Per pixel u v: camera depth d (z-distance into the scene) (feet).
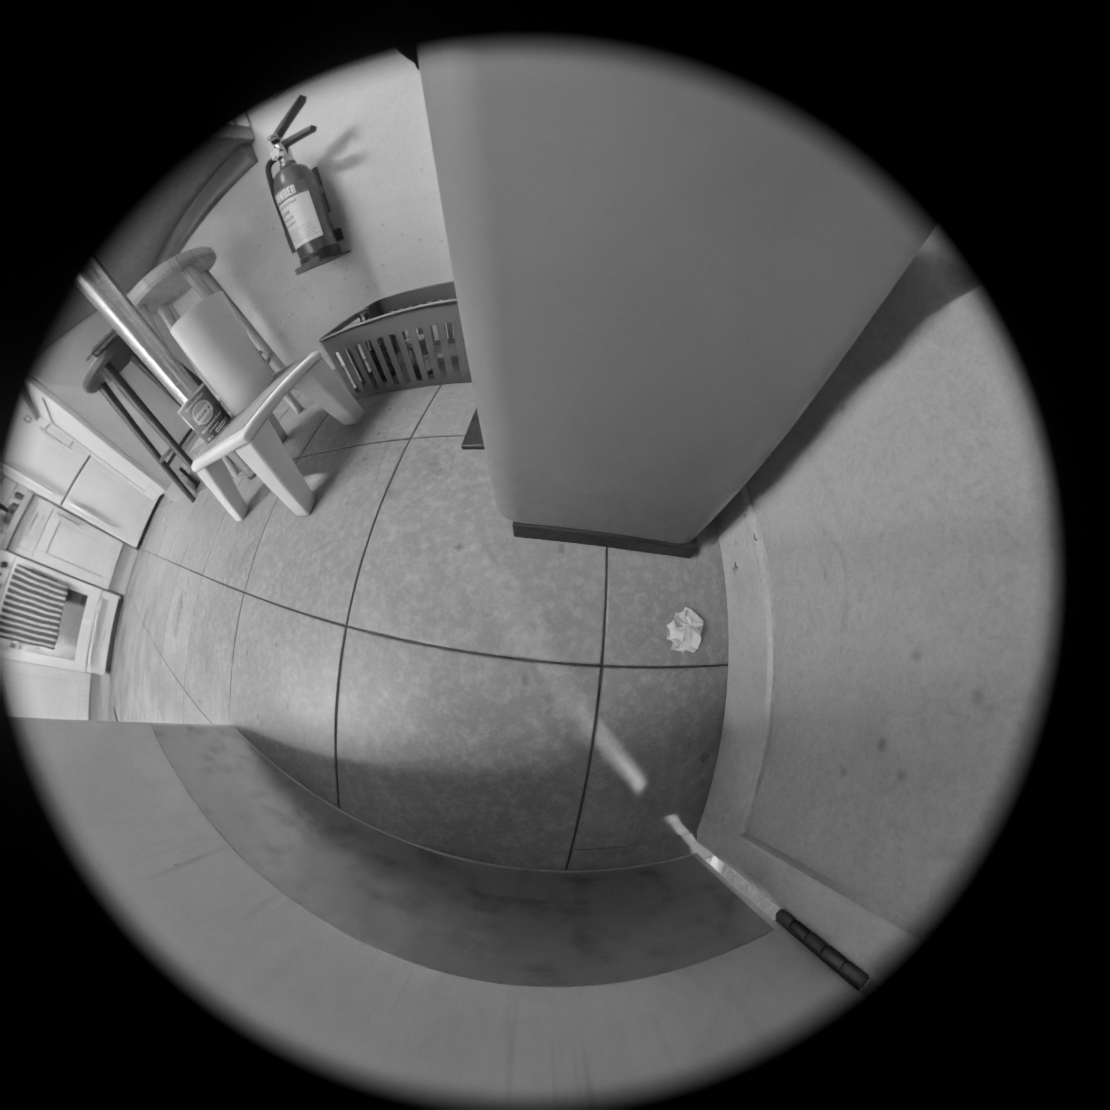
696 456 0.620
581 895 0.491
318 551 1.223
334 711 0.952
